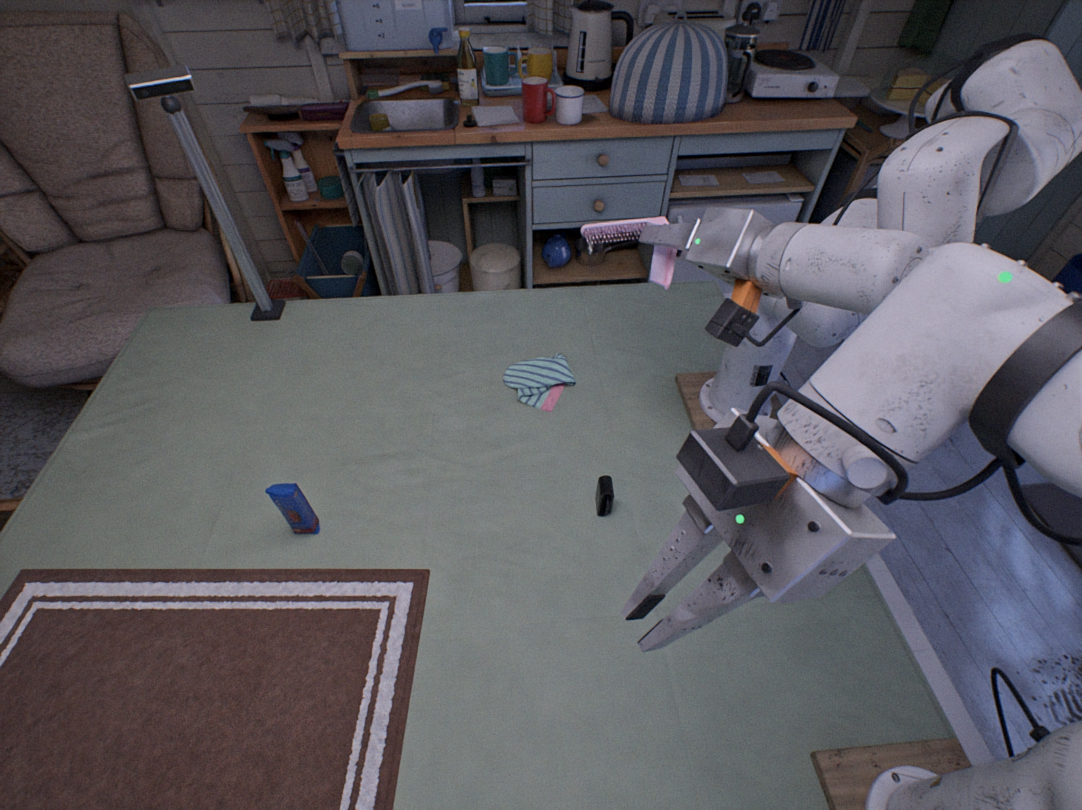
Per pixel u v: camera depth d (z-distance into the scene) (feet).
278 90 6.319
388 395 3.286
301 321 3.772
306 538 2.635
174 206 6.144
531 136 5.076
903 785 1.863
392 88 5.607
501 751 2.032
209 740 2.049
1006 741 1.851
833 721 2.096
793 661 2.245
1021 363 0.795
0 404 6.559
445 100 5.595
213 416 3.175
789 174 6.059
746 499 0.931
